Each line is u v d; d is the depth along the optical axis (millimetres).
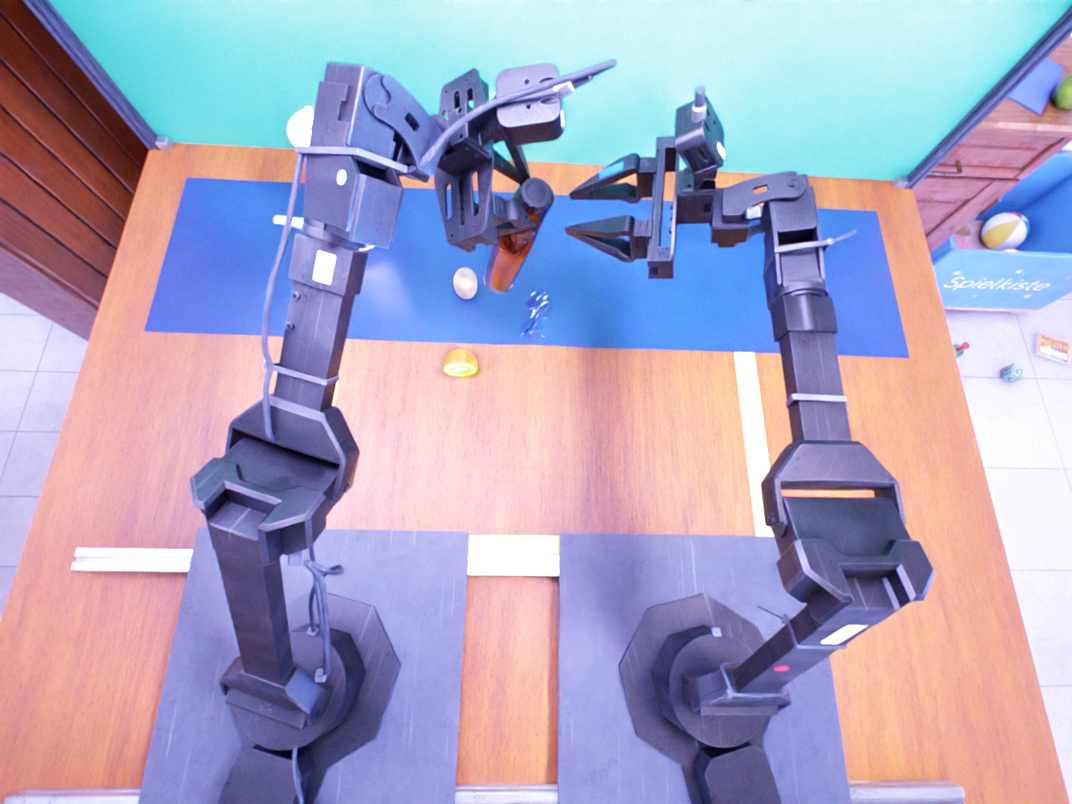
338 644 664
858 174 1072
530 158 1040
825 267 1008
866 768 744
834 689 741
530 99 394
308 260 401
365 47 827
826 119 946
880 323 976
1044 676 1626
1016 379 1915
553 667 762
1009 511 1788
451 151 438
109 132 1484
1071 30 770
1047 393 1940
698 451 878
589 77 381
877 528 410
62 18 786
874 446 899
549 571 774
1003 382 1944
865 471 429
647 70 859
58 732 702
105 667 729
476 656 760
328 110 373
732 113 936
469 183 460
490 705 742
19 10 1211
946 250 1660
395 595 746
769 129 968
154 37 815
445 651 727
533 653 766
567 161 1046
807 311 470
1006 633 814
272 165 1009
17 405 1704
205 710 688
